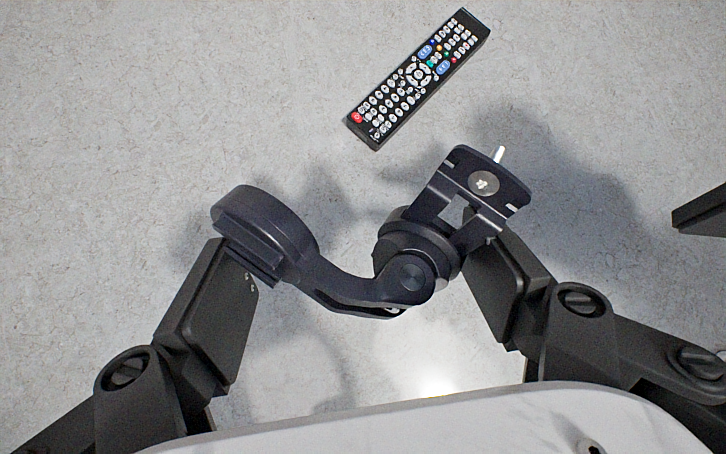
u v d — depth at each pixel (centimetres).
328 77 33.1
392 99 31.0
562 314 6.4
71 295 27.1
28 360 25.9
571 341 5.9
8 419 25.1
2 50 30.7
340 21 34.5
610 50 36.8
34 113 29.8
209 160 30.4
